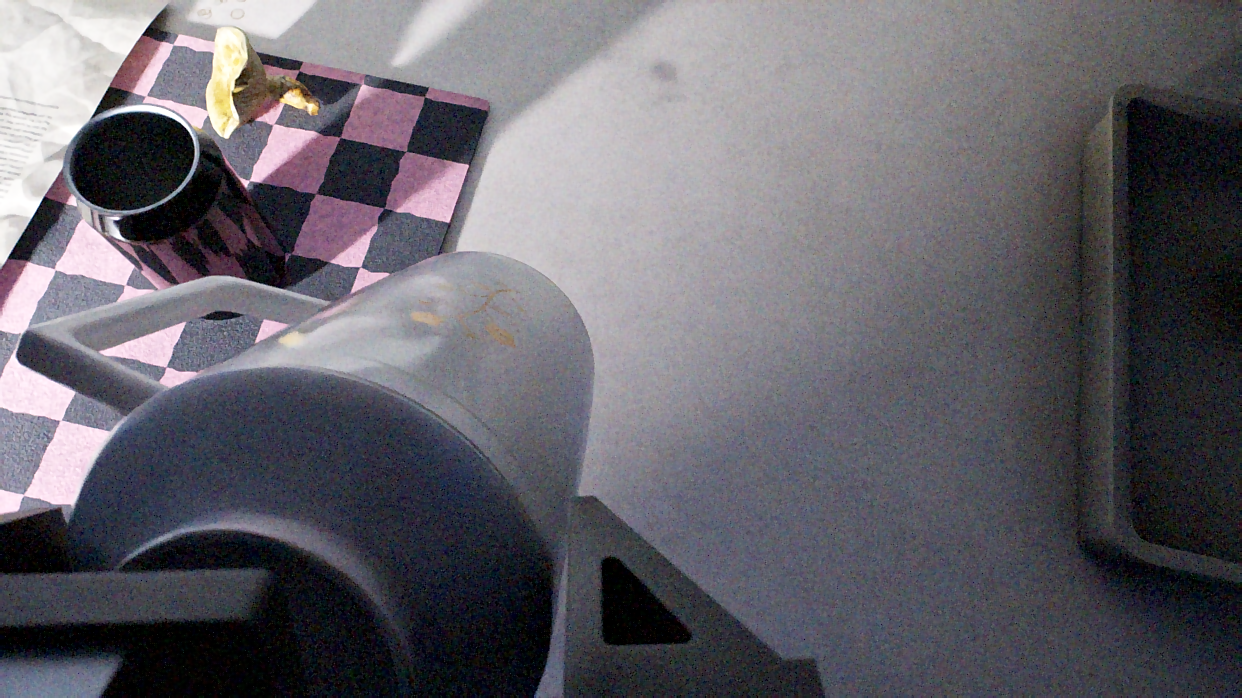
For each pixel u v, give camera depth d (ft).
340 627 0.411
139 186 1.400
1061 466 1.543
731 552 1.451
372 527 0.398
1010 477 1.529
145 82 1.702
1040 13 1.930
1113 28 1.927
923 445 1.541
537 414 0.522
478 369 0.498
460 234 1.637
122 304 0.581
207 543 0.371
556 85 1.776
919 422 1.557
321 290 1.565
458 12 1.829
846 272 1.659
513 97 1.759
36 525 0.434
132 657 0.265
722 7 1.879
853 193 1.726
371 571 0.391
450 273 0.662
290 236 1.601
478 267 0.704
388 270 1.589
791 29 1.869
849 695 1.380
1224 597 1.475
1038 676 1.409
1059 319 1.651
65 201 1.595
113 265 1.556
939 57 1.866
